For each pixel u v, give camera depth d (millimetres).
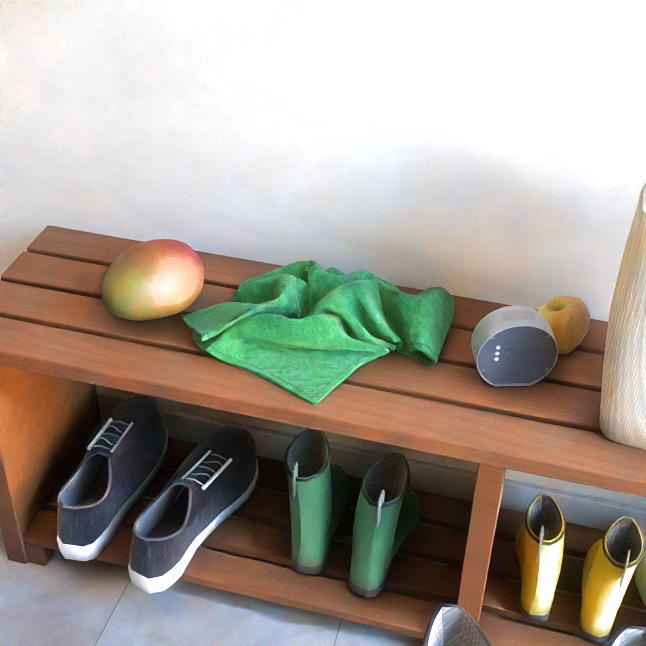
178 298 1336
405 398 1264
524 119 1285
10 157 1537
